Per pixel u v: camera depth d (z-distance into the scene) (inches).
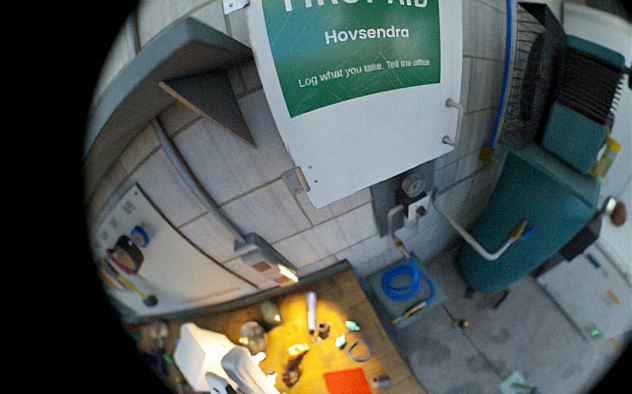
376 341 17.96
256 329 17.15
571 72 8.31
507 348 27.96
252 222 14.86
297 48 5.57
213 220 12.14
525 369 19.10
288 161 13.80
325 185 10.41
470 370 26.21
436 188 23.41
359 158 10.55
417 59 8.43
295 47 5.51
